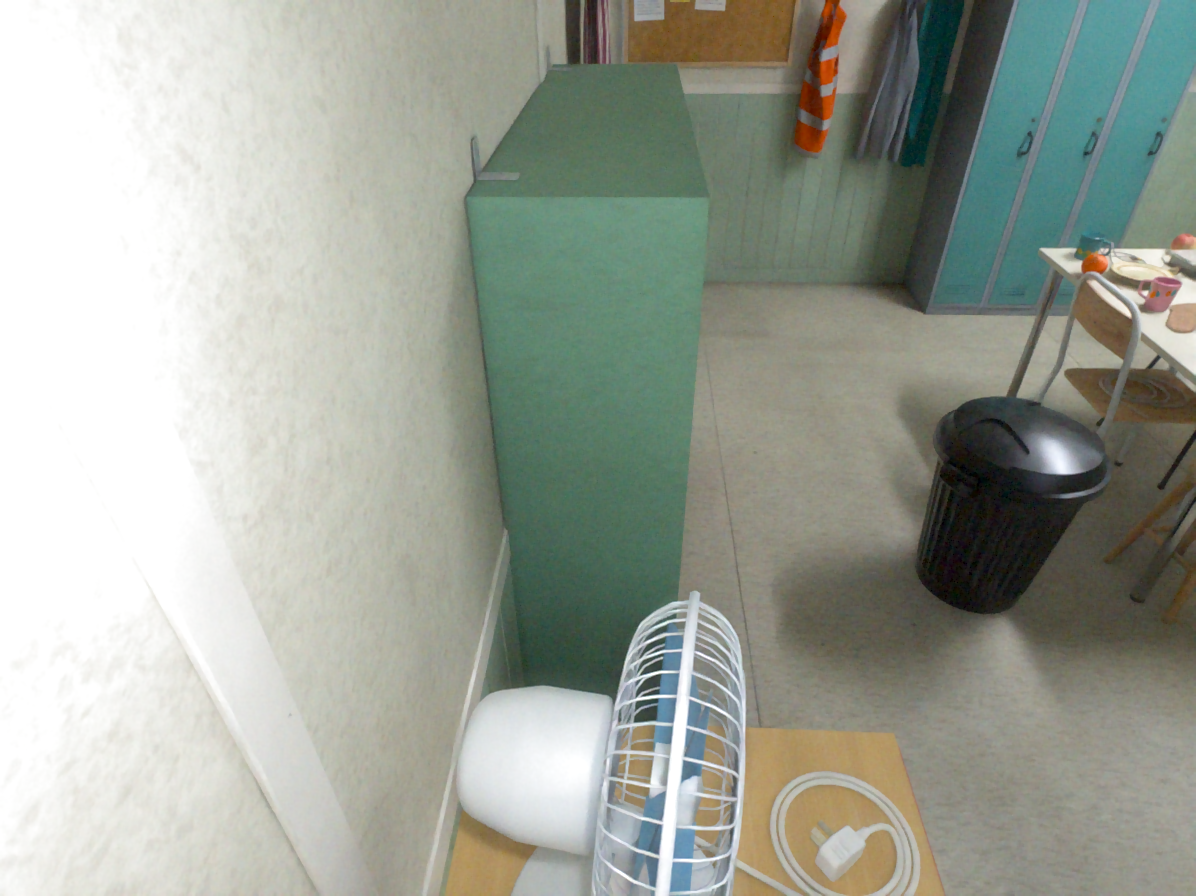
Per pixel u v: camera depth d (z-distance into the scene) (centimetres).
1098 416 315.2
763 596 232.9
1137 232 409.2
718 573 241.4
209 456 29.6
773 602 230.8
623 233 73.1
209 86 29.1
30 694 21.0
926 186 400.2
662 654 112.4
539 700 49.8
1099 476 192.4
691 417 85.9
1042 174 351.7
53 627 21.8
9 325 19.8
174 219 27.1
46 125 21.1
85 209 22.7
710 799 75.8
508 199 71.7
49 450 21.5
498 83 88.7
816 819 74.0
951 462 202.2
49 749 21.7
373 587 49.0
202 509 28.2
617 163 81.2
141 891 26.0
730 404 326.5
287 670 36.8
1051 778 182.3
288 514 36.6
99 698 23.7
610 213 72.0
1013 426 200.5
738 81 374.3
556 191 72.8
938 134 384.1
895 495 273.2
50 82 21.3
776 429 309.9
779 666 210.8
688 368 82.0
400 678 55.2
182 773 28.3
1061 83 328.2
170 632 27.4
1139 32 315.1
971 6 349.9
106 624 24.0
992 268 380.7
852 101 377.0
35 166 20.1
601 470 91.4
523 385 84.5
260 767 33.2
